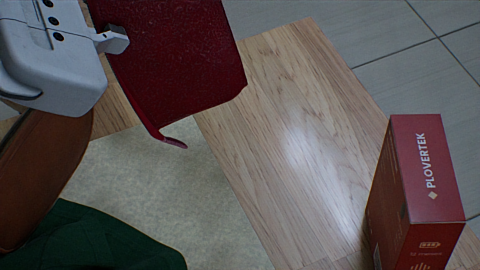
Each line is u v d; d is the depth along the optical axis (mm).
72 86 536
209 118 956
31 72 517
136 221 862
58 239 811
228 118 957
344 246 853
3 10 534
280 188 897
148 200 879
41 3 565
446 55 1868
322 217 875
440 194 692
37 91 526
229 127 948
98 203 875
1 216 770
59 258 790
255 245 848
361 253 849
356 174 911
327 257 845
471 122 1746
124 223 859
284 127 950
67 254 798
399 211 715
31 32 542
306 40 1040
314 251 849
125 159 912
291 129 949
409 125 738
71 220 858
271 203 884
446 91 1799
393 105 1770
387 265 768
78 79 538
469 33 1916
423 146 724
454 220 676
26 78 520
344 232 864
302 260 842
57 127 835
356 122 958
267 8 1950
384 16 1942
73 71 540
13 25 530
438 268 742
